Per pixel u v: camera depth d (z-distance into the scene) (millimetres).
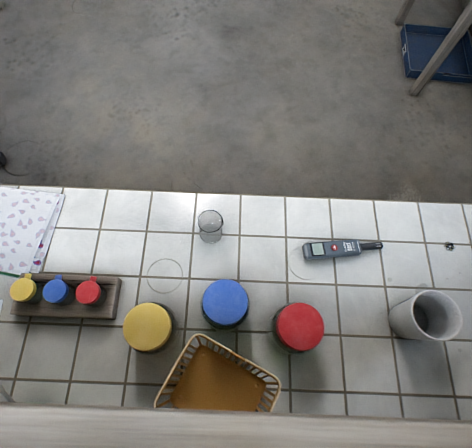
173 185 1728
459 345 649
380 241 726
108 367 623
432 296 601
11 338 639
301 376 623
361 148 1835
